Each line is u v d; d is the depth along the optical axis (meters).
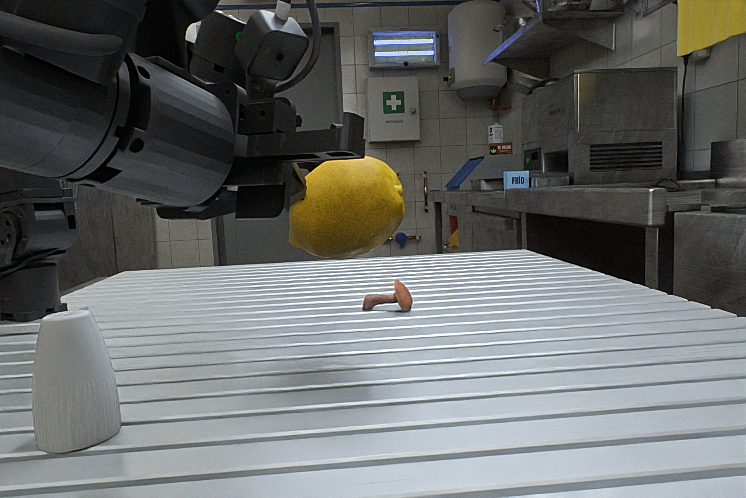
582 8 2.354
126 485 0.281
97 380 0.319
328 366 0.442
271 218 0.267
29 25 0.152
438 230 3.179
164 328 0.593
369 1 3.881
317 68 3.990
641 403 0.343
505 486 0.258
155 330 0.586
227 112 0.251
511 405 0.349
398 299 0.608
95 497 0.263
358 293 0.741
